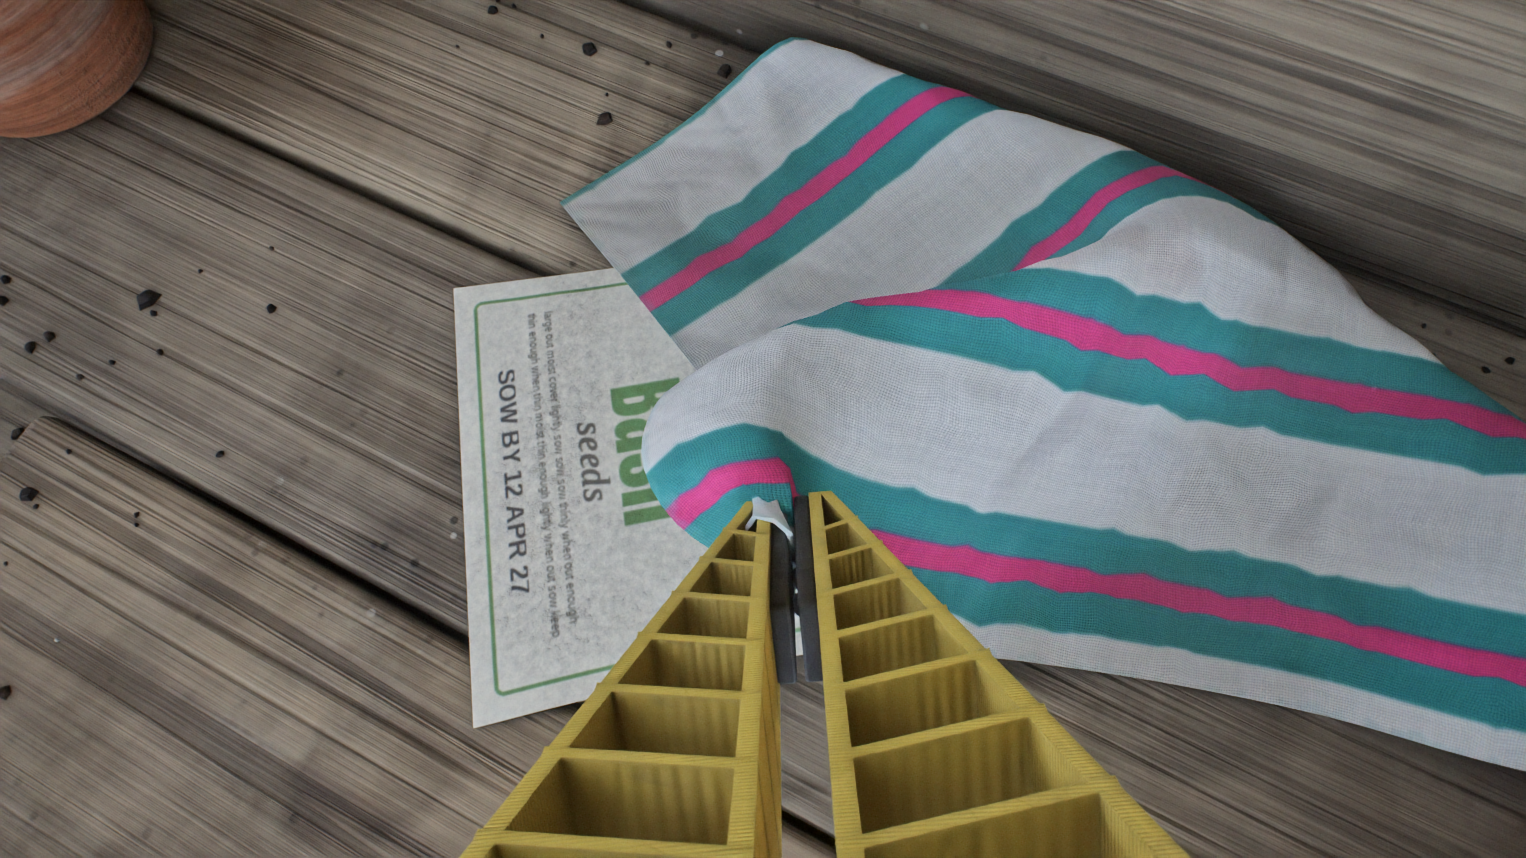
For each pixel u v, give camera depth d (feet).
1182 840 0.490
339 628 0.552
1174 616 0.525
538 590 0.546
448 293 0.629
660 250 0.622
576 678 0.529
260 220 0.658
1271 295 0.549
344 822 0.514
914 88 0.620
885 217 0.608
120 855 0.513
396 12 0.720
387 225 0.651
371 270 0.639
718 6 0.682
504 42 0.704
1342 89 0.507
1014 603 0.515
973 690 0.264
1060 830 0.200
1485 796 0.491
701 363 0.584
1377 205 0.561
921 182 0.607
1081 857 0.203
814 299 0.596
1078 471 0.524
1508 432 0.523
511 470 0.575
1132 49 0.548
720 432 0.440
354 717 0.533
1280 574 0.532
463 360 0.607
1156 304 0.512
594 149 0.665
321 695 0.539
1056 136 0.592
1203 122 0.569
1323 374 0.550
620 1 0.730
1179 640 0.521
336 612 0.556
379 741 0.528
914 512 0.479
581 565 0.548
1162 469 0.541
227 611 0.559
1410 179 0.535
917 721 0.261
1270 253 0.555
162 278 0.645
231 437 0.599
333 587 0.562
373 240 0.647
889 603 0.324
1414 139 0.513
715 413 0.451
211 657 0.550
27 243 0.660
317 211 0.658
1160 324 0.517
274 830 0.514
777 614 0.330
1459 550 0.517
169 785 0.525
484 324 0.614
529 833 0.204
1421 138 0.510
